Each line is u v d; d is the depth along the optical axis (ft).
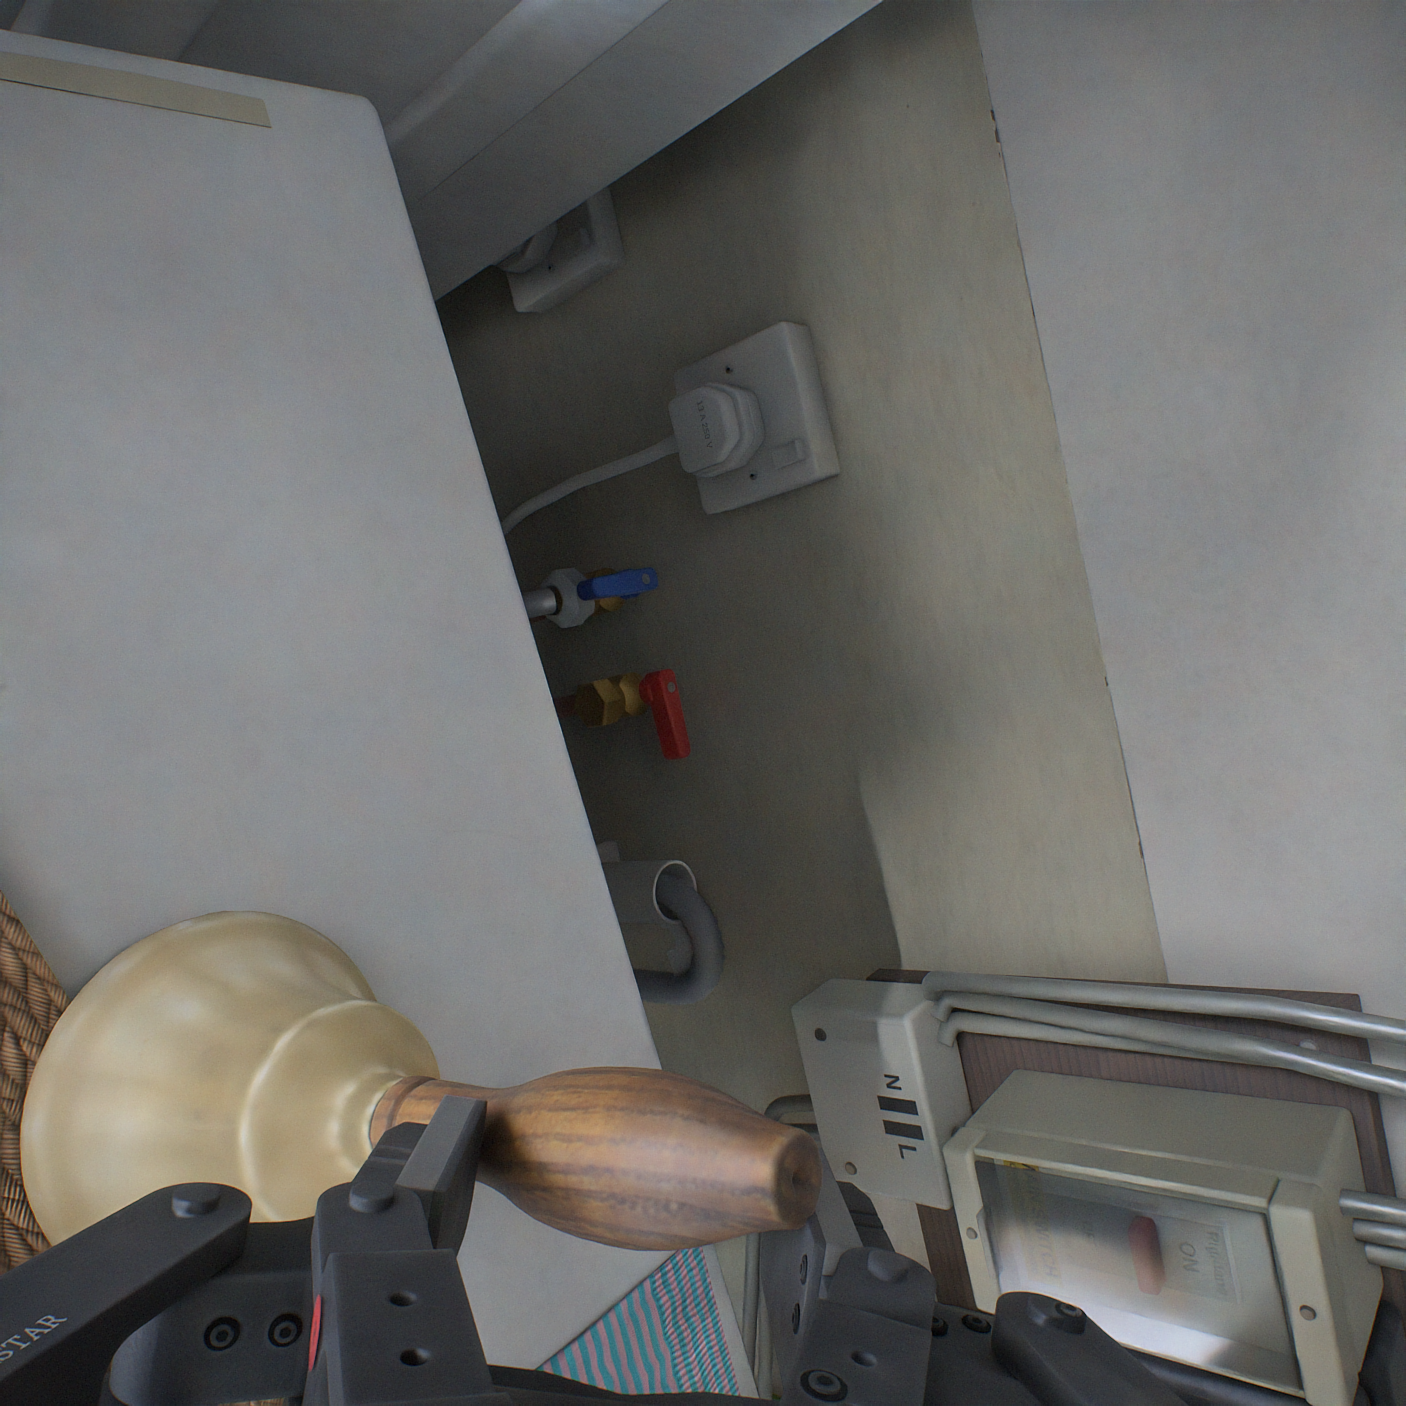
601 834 2.583
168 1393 0.371
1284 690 1.547
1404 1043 1.364
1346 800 1.524
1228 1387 1.467
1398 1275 1.516
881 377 1.850
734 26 1.399
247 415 0.877
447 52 1.301
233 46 1.192
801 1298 0.455
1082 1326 0.400
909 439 1.840
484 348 2.498
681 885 2.220
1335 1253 1.369
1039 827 1.830
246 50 1.204
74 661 0.759
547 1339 0.984
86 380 0.788
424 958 0.937
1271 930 1.627
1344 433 1.435
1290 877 1.594
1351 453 1.434
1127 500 1.636
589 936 1.079
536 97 1.420
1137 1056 1.706
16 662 0.732
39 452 0.759
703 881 2.389
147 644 0.797
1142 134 1.520
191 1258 0.360
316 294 0.938
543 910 1.040
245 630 0.854
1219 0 1.427
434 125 1.429
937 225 1.730
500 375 2.481
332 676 0.905
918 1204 2.064
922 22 1.678
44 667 0.745
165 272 0.842
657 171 2.070
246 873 0.831
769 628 2.122
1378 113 1.341
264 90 0.925
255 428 0.881
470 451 1.042
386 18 1.207
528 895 1.029
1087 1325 0.407
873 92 1.754
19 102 0.778
